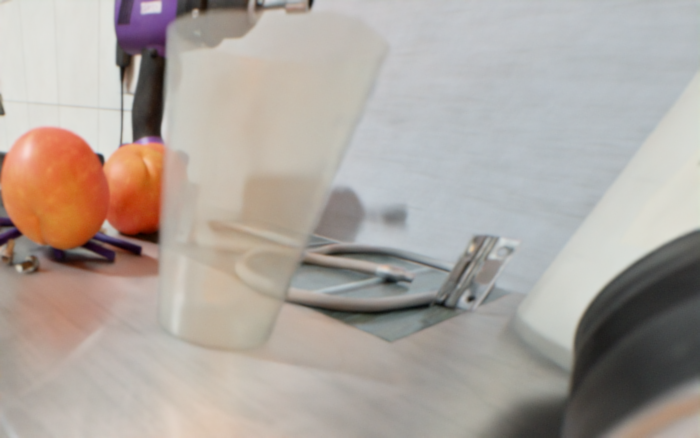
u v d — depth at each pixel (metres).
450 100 0.393
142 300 0.261
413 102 0.416
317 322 0.261
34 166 0.257
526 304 0.276
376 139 0.454
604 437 0.081
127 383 0.174
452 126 0.398
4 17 1.014
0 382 0.164
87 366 0.183
